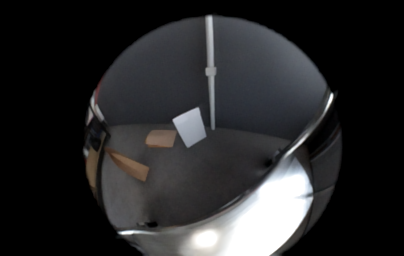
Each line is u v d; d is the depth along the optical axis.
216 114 0.500
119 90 0.259
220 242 0.089
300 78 0.119
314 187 0.206
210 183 0.389
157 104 0.469
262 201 0.145
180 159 0.465
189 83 0.337
